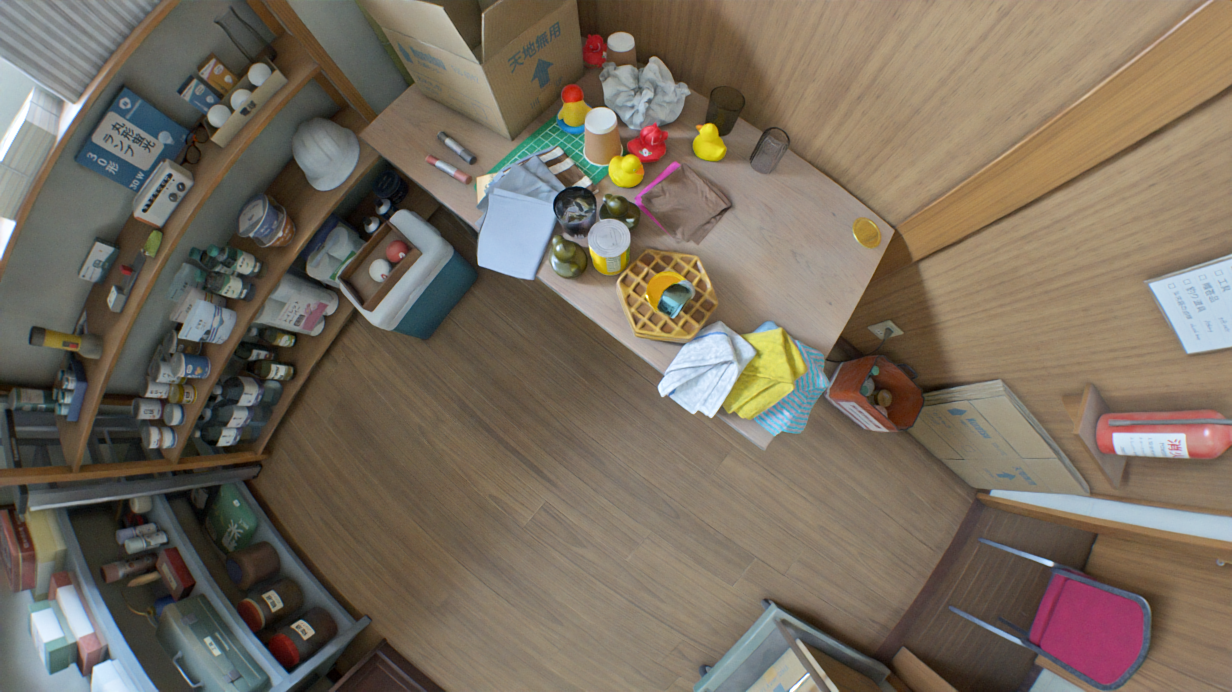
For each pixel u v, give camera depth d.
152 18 0.293
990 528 1.268
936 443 1.280
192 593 0.745
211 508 1.166
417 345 1.481
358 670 0.985
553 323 1.495
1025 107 0.362
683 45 0.761
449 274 1.325
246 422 1.185
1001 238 0.571
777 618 1.074
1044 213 0.455
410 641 1.217
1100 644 0.483
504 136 0.799
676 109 0.752
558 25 0.643
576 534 1.331
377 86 1.210
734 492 1.357
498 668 1.201
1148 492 0.525
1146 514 0.525
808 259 0.741
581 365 1.461
